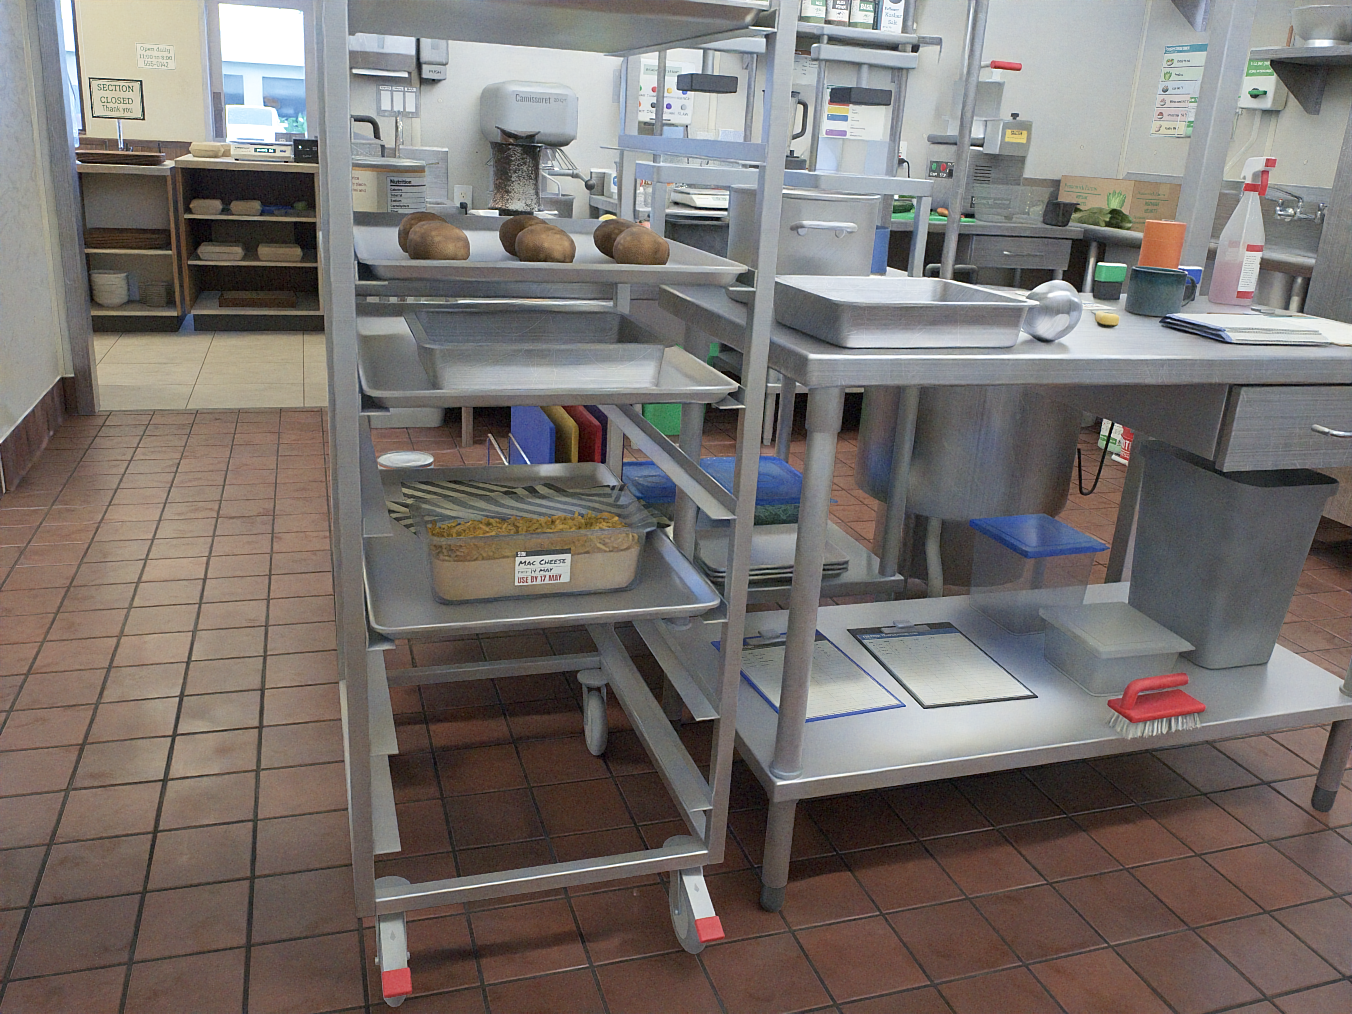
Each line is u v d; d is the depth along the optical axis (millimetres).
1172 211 4741
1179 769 2212
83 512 3213
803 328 1530
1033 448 2539
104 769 1980
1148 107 5106
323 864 1770
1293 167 4362
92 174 5778
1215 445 1696
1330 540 3682
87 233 5564
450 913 1680
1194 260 2379
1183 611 2114
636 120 1848
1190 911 1786
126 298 5806
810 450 1489
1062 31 4974
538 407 2430
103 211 5850
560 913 1695
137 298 6039
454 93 4263
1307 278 3619
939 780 2122
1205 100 2293
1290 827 2034
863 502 3766
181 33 9015
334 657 2452
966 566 2692
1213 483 1999
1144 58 5113
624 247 1338
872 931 1699
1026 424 2512
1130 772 2190
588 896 1737
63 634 2471
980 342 1502
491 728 2206
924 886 1811
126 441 3915
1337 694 2016
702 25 1256
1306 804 2113
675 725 2188
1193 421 1736
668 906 1727
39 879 1689
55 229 3985
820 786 1655
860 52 2149
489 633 2617
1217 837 1991
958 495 2570
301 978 1531
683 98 4411
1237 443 1672
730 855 1860
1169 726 1849
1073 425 2600
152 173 5524
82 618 2554
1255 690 2013
